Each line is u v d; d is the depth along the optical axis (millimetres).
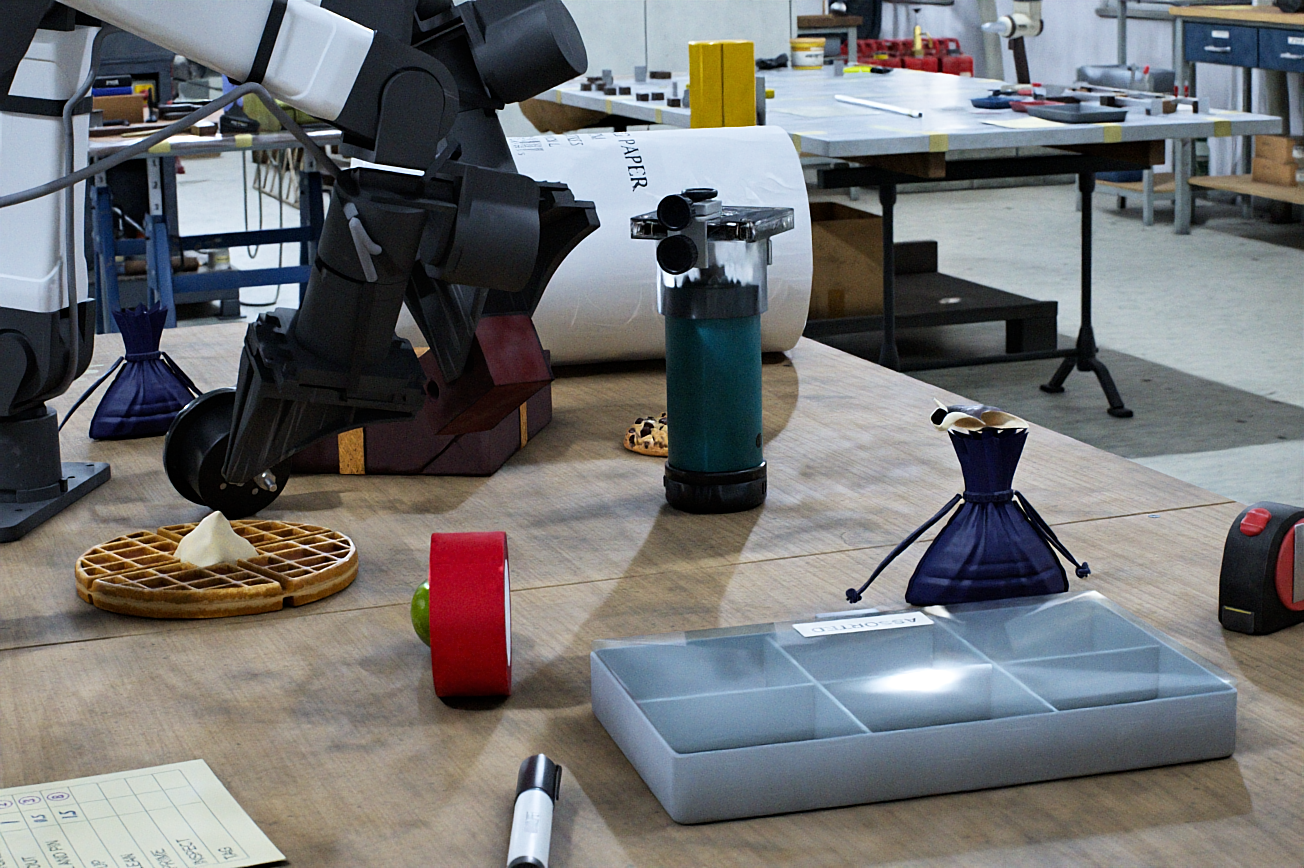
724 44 4942
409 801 1140
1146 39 10852
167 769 1183
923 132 5626
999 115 6053
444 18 1552
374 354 1454
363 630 1417
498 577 1253
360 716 1264
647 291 2129
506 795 1145
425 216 1424
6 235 1668
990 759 1129
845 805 1117
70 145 1640
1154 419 6082
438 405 1585
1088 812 1100
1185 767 1152
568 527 1643
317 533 1577
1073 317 7604
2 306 1671
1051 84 6312
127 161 8363
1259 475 5460
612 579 1516
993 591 1421
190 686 1319
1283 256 8820
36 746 1225
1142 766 1151
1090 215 6191
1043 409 6237
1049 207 10364
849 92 6895
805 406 2018
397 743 1221
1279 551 1350
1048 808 1107
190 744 1225
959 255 8998
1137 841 1063
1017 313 6892
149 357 1965
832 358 2228
